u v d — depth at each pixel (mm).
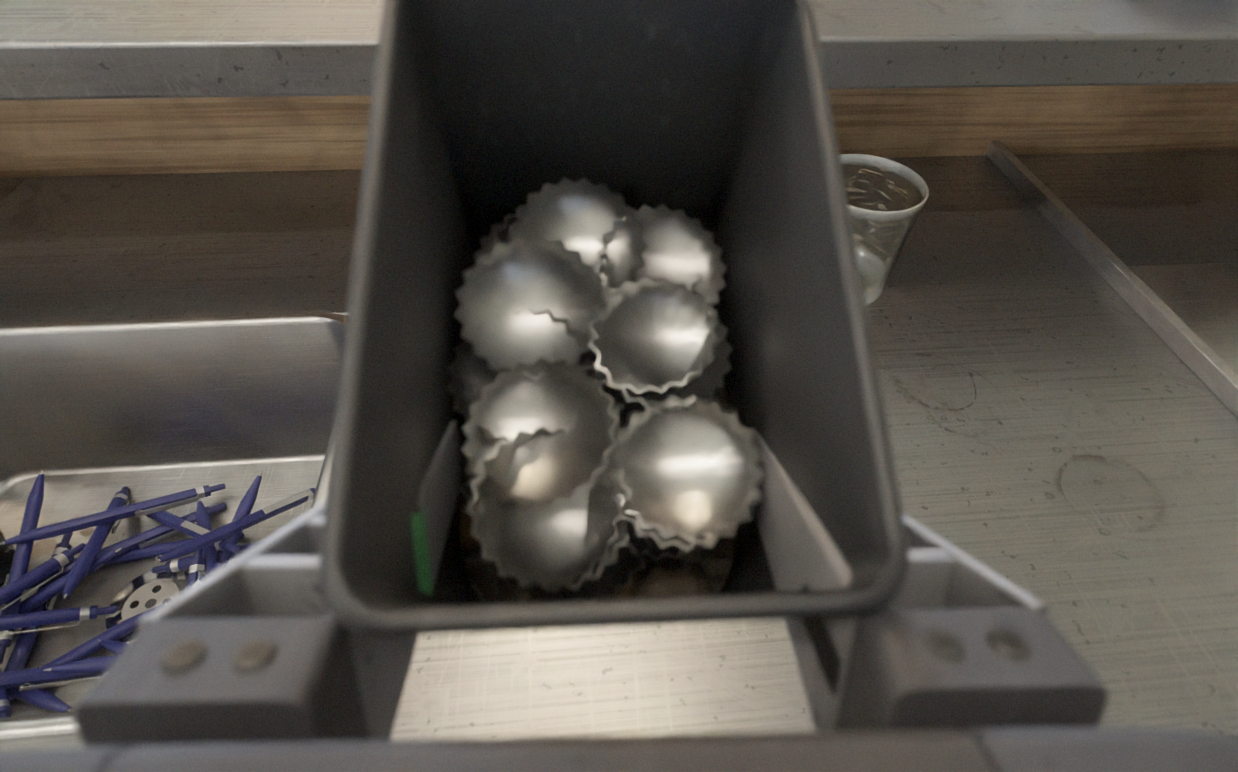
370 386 90
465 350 147
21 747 295
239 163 638
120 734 74
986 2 488
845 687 90
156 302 506
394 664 103
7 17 416
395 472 102
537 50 127
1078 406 455
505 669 323
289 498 539
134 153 621
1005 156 673
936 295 536
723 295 174
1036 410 451
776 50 125
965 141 693
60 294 509
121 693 73
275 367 523
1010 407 453
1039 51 449
